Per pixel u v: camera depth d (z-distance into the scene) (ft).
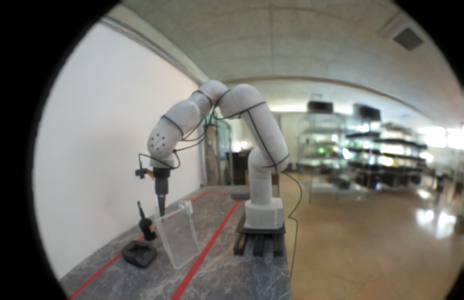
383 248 3.176
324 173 8.838
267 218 1.512
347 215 6.251
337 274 2.865
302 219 6.511
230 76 8.665
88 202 0.772
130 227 1.481
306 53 5.595
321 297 2.256
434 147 10.805
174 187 2.805
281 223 1.543
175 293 0.686
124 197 1.446
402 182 8.227
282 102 15.316
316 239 4.762
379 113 6.846
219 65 6.931
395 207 5.802
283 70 7.969
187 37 3.597
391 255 2.676
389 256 2.684
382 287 1.751
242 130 21.392
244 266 1.085
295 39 4.447
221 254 1.245
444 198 3.798
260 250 1.189
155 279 0.763
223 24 3.273
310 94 12.176
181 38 3.521
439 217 2.615
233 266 1.082
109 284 0.439
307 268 3.378
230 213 2.243
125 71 0.998
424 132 13.019
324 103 7.438
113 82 0.870
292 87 10.899
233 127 16.097
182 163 3.133
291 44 4.930
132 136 1.571
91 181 0.847
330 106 7.421
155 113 2.032
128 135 1.481
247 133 22.059
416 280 1.111
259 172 1.525
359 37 2.804
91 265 0.469
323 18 2.454
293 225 6.029
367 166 8.149
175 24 2.412
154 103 1.941
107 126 1.034
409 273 1.542
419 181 7.559
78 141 0.573
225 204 2.657
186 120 0.919
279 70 8.000
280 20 3.130
